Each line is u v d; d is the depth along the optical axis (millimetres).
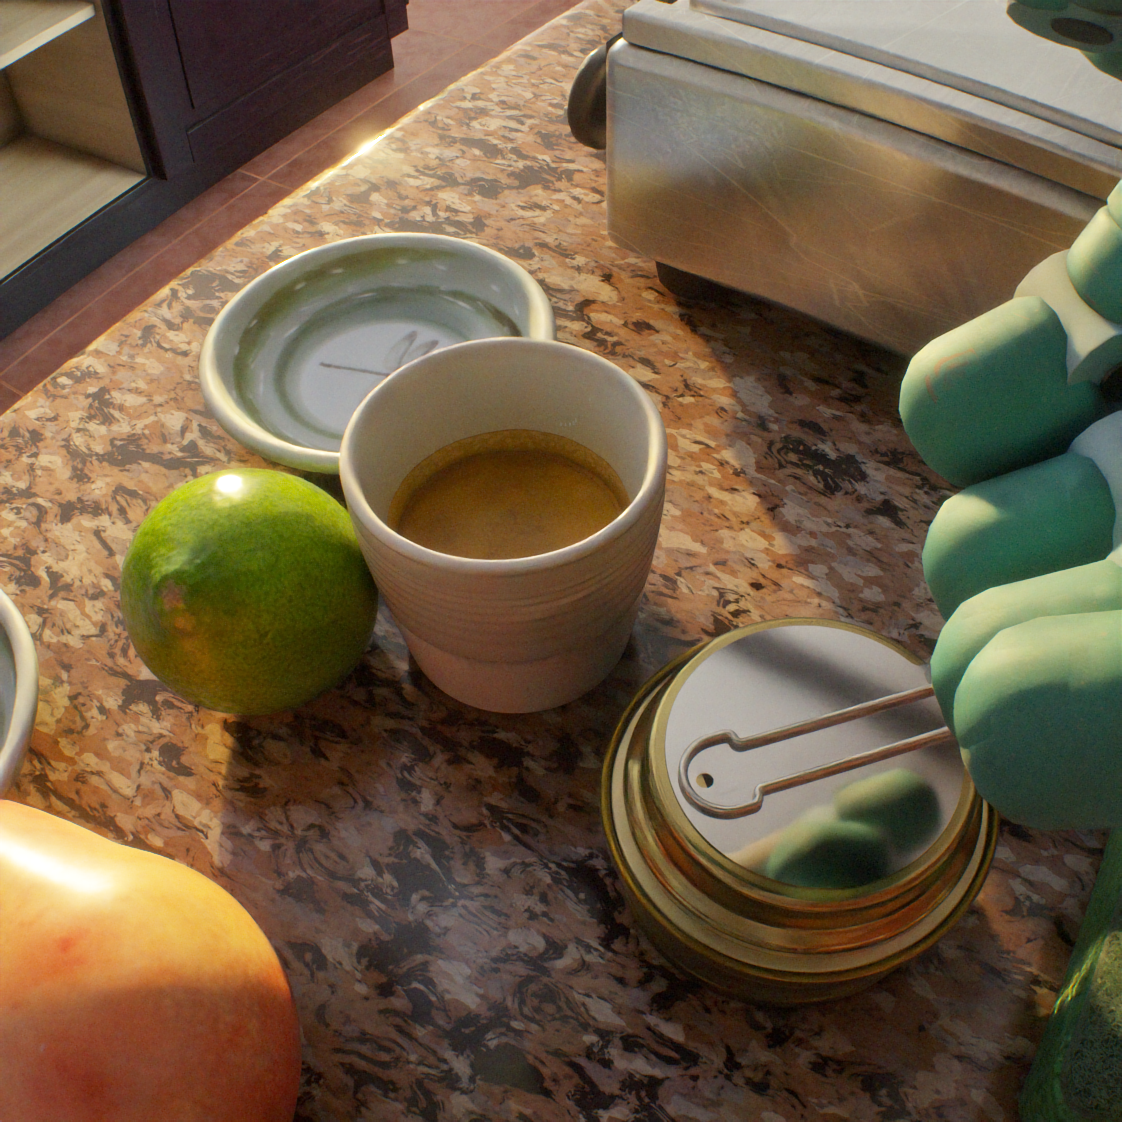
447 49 2316
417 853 236
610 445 249
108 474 309
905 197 272
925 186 267
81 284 1835
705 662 209
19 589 283
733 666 208
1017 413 136
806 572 281
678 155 305
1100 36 124
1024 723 89
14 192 1826
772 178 292
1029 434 136
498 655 230
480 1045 210
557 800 244
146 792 246
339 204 388
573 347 243
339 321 332
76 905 151
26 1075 134
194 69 1761
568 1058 208
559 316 345
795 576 280
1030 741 89
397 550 210
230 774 249
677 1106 201
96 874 159
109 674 266
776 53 269
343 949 223
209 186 1996
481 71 449
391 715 258
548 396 252
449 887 231
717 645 212
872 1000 213
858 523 291
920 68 263
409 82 2225
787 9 300
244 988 158
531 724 256
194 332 346
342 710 259
